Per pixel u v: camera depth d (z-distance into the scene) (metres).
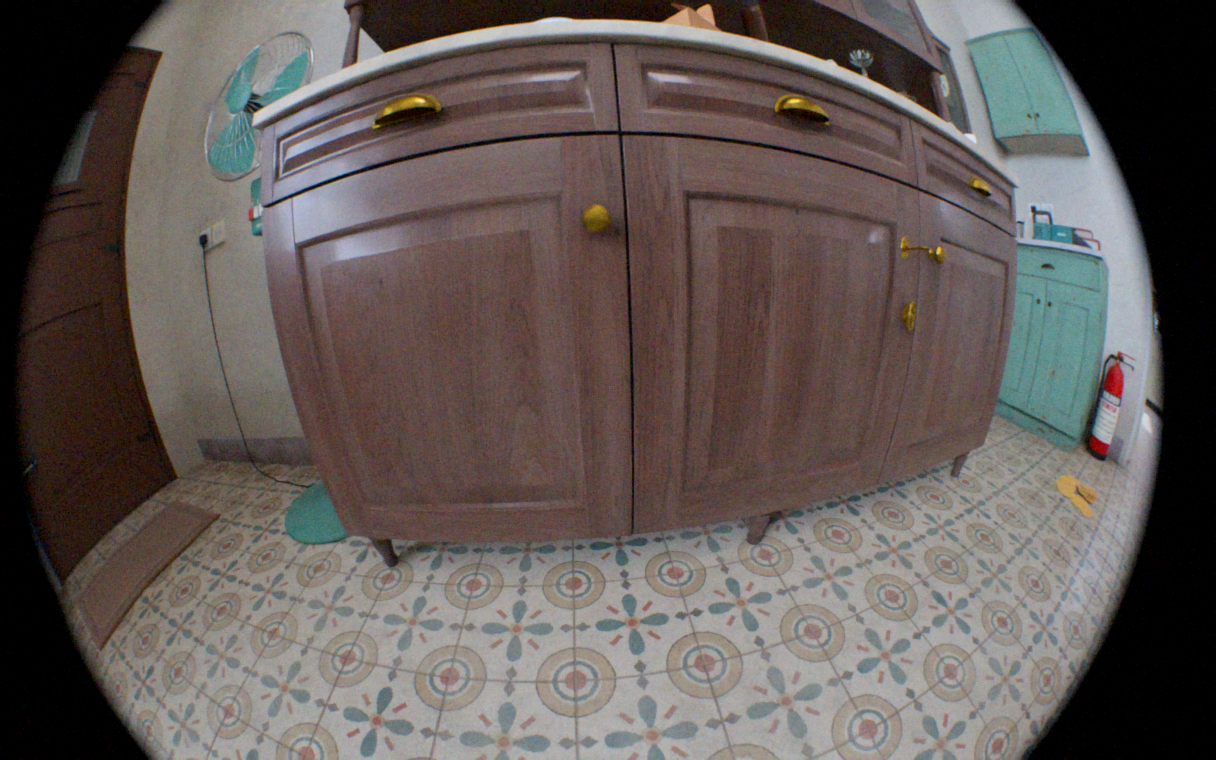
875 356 0.474
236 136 0.390
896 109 0.322
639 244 0.402
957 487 0.617
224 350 0.856
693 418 0.491
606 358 0.447
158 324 0.730
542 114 0.340
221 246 0.733
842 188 0.378
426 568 0.613
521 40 0.293
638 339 0.441
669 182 0.377
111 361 0.474
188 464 0.881
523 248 0.397
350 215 0.361
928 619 0.333
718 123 0.350
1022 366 0.753
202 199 0.653
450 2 0.435
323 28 0.518
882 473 0.557
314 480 0.919
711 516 0.548
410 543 0.684
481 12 0.497
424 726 0.300
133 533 0.425
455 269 0.400
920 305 0.441
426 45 0.278
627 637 0.465
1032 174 0.535
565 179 0.371
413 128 0.338
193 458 0.917
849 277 0.424
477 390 0.453
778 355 0.460
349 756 0.220
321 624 0.432
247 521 0.669
